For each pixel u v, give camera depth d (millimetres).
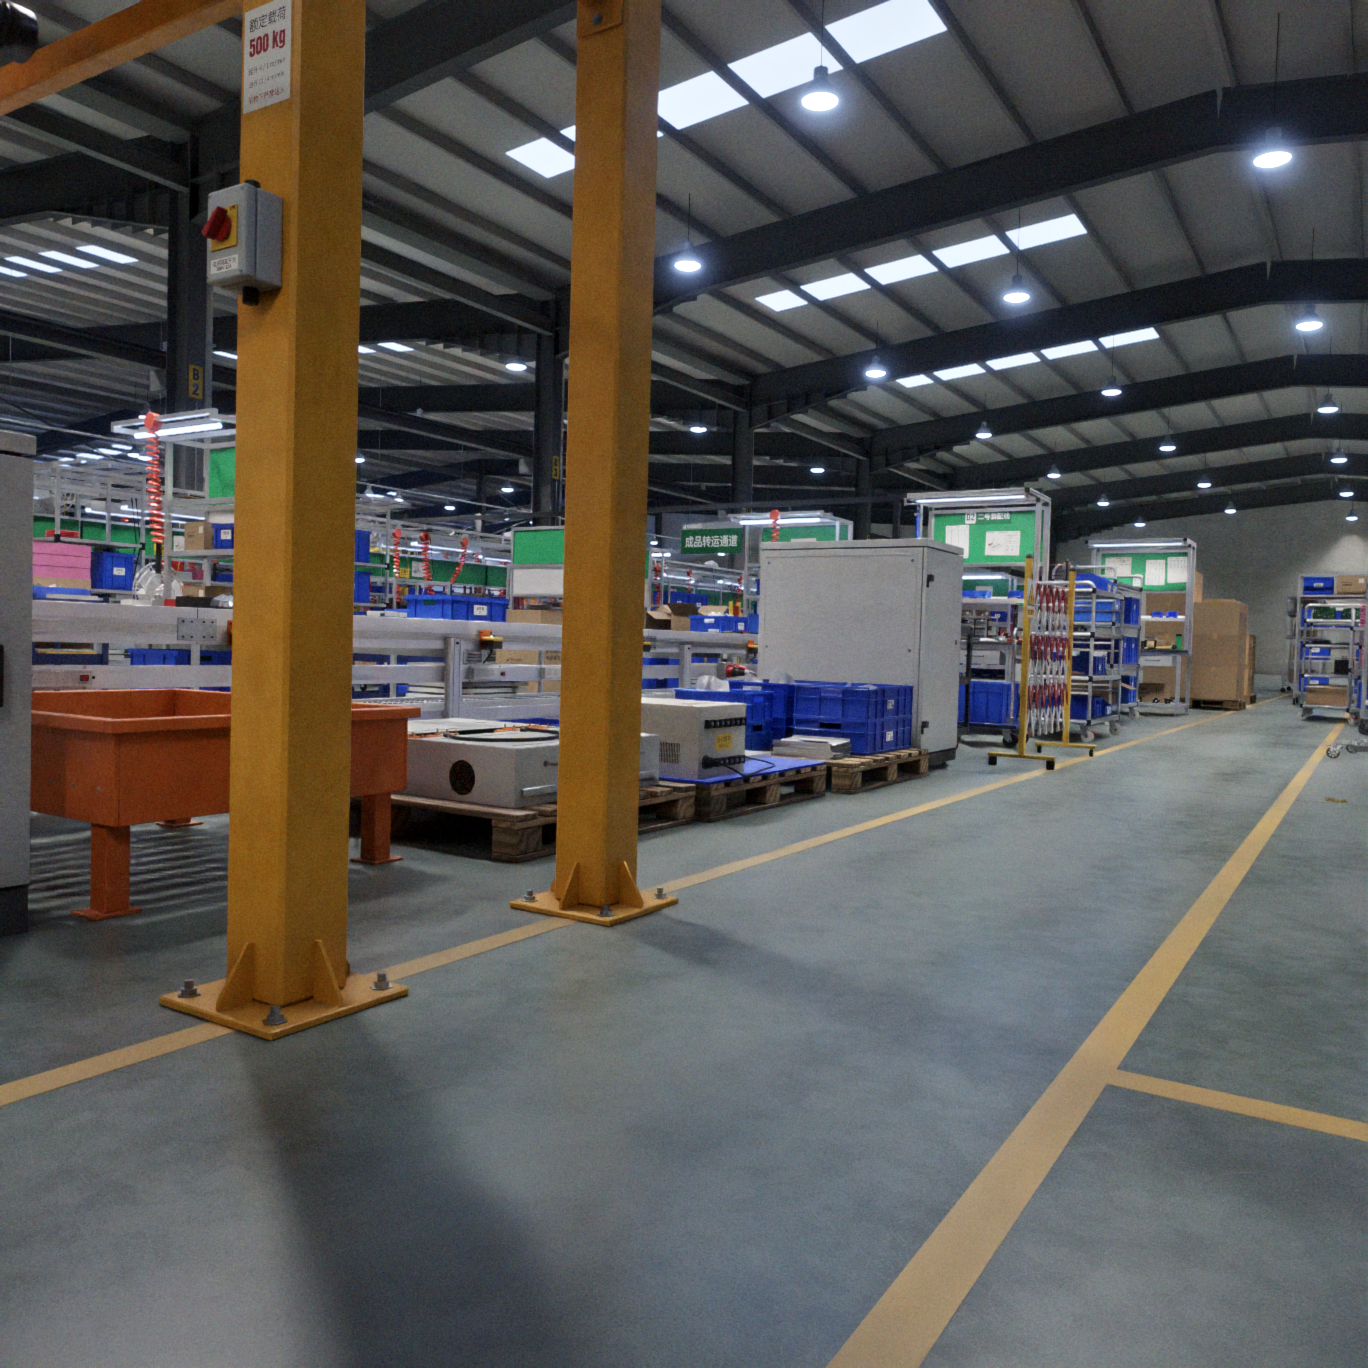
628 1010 1989
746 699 5354
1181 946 2542
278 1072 1663
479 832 3762
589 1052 1781
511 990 2083
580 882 2700
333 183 1910
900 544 5992
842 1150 1460
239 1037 1801
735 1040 1854
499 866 3211
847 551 6156
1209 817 4634
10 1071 1637
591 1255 1193
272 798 1891
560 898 2734
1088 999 2132
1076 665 9041
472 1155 1415
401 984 2099
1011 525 9801
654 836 3785
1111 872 3392
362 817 3221
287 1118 1506
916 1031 1924
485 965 2237
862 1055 1803
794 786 4902
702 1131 1504
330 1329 1053
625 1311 1095
